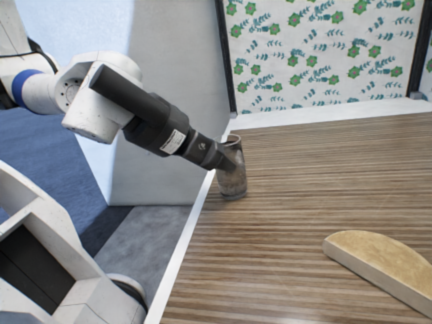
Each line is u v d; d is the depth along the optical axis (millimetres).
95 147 1662
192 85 1313
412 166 526
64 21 1286
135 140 346
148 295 1136
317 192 498
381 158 576
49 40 1354
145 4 1167
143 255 1372
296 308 297
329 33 909
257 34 955
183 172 1612
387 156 579
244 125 976
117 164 1696
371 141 663
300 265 350
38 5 1273
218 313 307
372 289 303
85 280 400
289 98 1051
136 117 330
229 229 443
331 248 344
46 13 1285
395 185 477
